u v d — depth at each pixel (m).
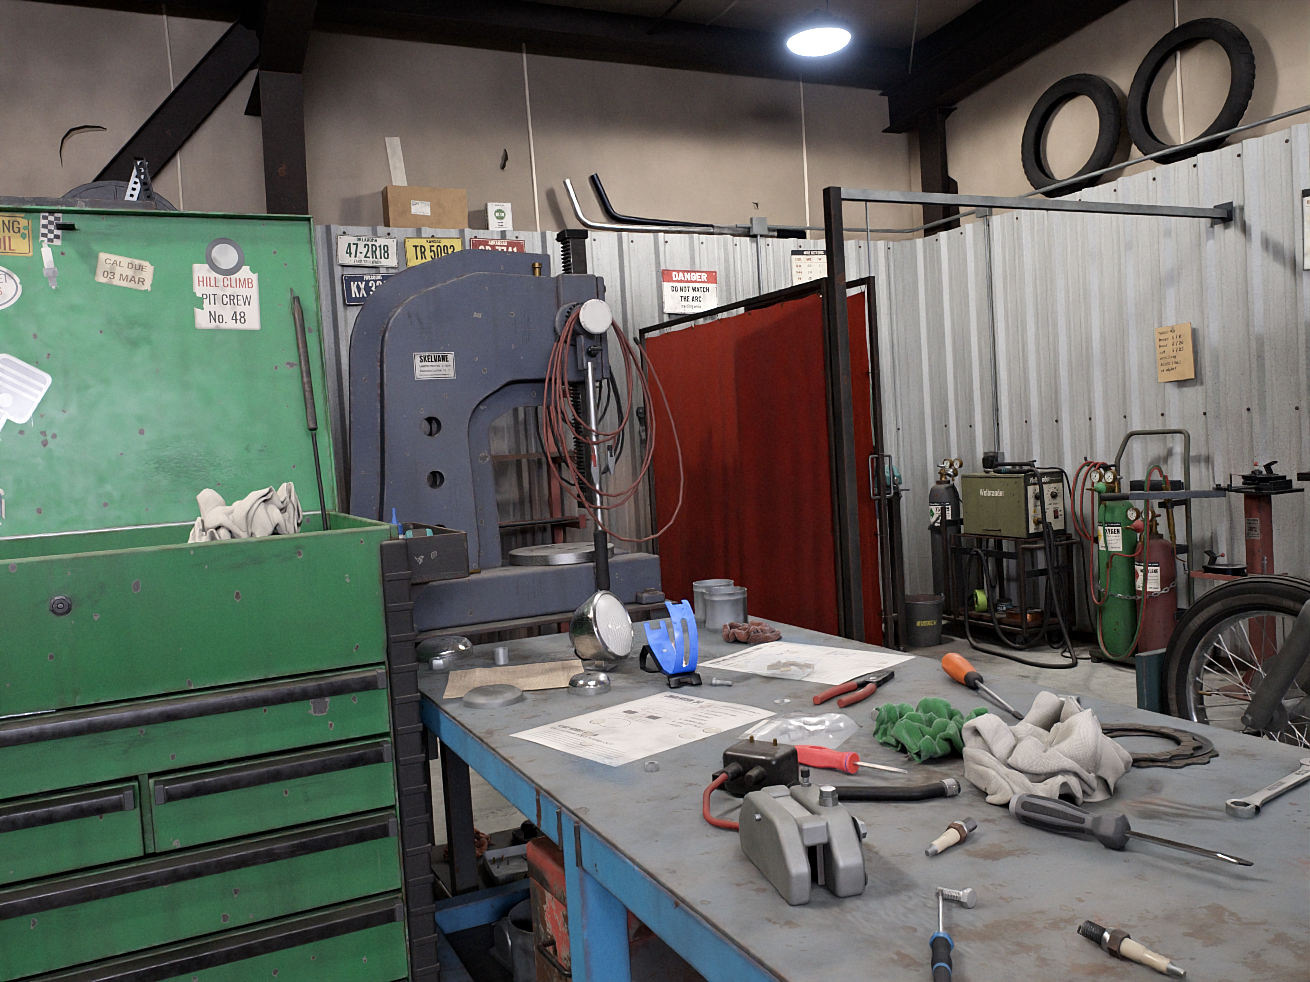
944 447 6.806
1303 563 4.748
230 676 1.460
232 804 1.461
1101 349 5.648
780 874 0.849
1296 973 0.694
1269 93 4.869
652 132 6.287
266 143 4.745
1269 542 4.538
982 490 5.927
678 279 6.186
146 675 1.411
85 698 1.384
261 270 2.046
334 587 1.514
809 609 4.316
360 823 1.521
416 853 1.561
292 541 1.488
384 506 2.166
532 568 2.246
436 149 5.735
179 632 1.427
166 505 1.953
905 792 1.046
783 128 6.686
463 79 5.801
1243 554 5.007
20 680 1.348
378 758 1.516
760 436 4.563
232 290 2.021
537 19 5.811
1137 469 5.484
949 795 1.054
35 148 4.929
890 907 0.824
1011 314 6.204
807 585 4.313
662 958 1.240
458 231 5.654
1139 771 1.098
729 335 4.730
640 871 0.939
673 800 1.097
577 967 1.103
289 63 4.660
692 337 5.041
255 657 1.469
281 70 4.701
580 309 2.200
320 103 5.472
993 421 6.332
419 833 1.564
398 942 1.563
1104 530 5.246
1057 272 5.846
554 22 5.854
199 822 1.444
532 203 5.984
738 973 0.786
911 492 6.989
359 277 5.402
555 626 5.929
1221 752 1.141
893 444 6.886
